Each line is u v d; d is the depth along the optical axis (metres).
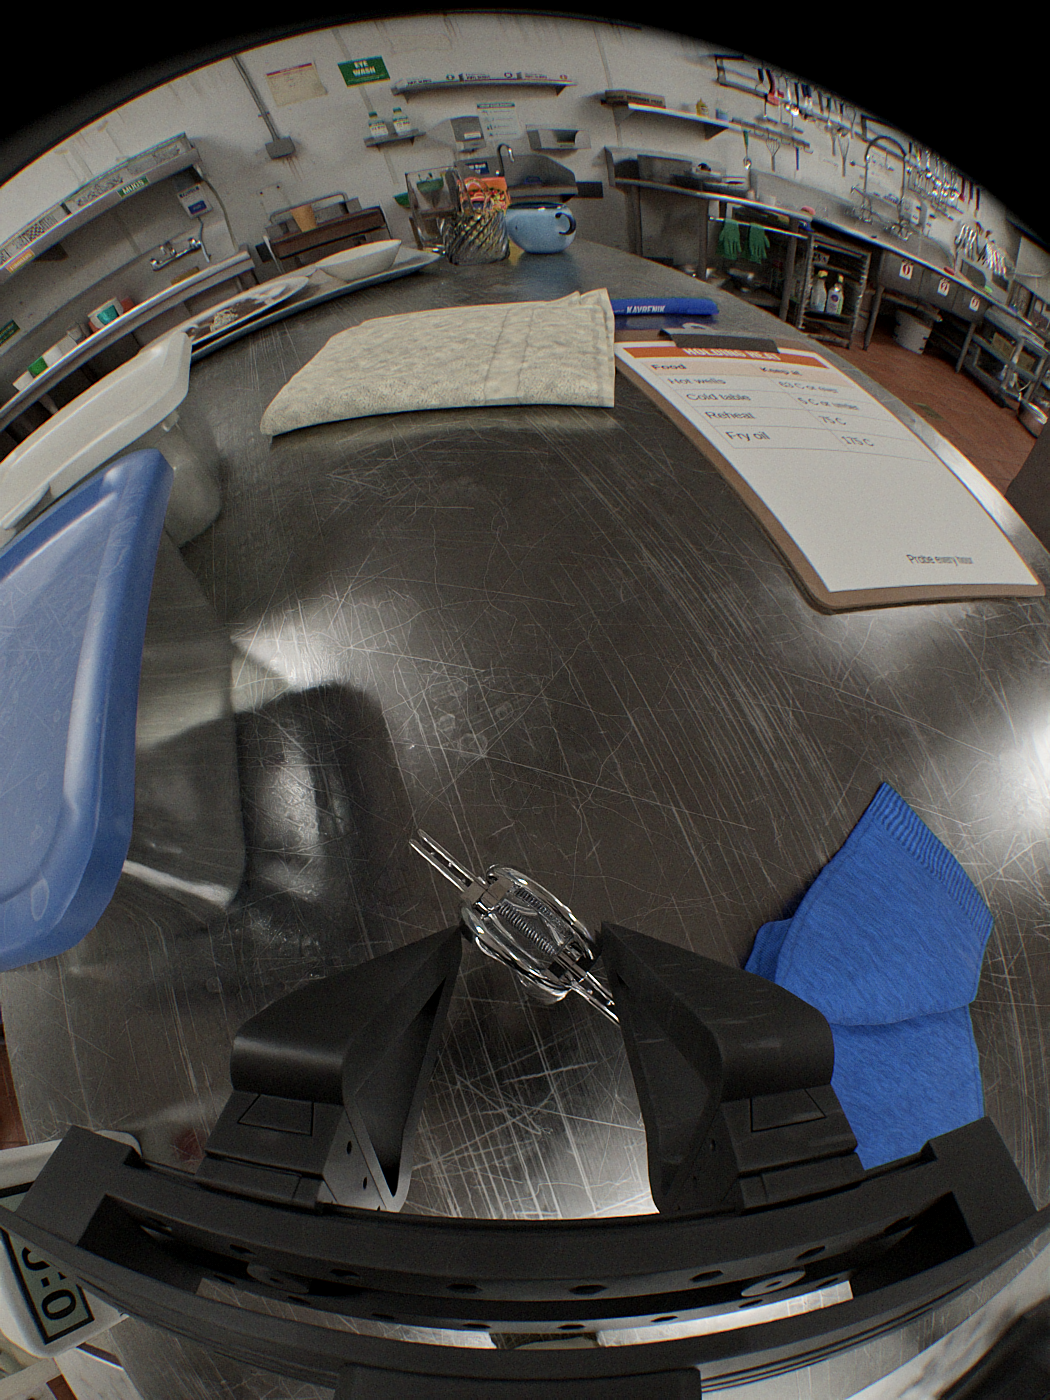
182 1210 0.053
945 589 0.163
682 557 0.194
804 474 0.192
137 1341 0.145
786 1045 0.061
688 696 0.178
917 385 1.312
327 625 0.217
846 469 0.189
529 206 0.307
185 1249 0.065
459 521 0.221
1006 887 0.131
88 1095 0.183
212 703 0.219
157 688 0.231
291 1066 0.070
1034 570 0.154
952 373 1.331
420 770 0.190
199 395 0.352
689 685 0.179
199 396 0.351
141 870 0.204
